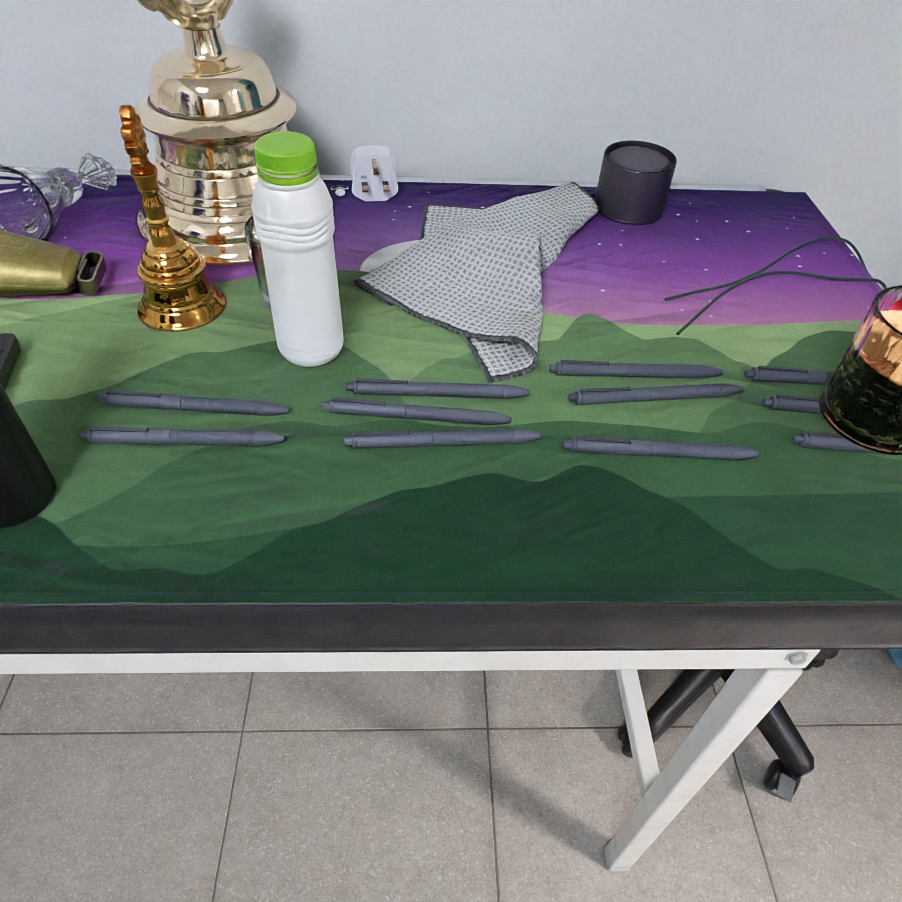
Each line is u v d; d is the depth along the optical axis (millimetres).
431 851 1012
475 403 547
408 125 793
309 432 518
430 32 725
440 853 1010
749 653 531
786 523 476
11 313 601
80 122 781
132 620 433
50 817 1022
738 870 1011
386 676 1192
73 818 1023
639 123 799
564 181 817
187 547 443
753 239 739
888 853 1034
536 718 1152
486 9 712
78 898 955
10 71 742
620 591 434
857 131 812
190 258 578
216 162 626
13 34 717
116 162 815
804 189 862
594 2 710
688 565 449
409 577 435
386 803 1054
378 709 1152
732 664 544
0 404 405
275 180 457
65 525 451
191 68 596
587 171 838
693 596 433
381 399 545
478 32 727
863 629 463
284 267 497
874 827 1058
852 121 803
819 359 602
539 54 743
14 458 423
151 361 566
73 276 608
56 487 472
